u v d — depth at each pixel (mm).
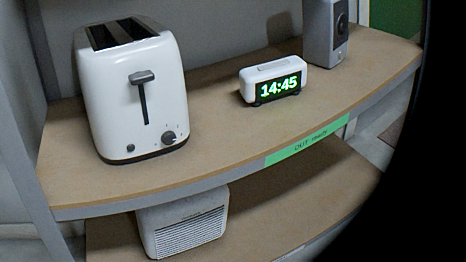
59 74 752
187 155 425
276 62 500
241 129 444
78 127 596
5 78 752
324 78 484
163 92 429
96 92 431
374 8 823
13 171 361
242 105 515
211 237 549
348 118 368
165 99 430
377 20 831
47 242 384
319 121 372
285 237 473
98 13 732
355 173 536
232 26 741
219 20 738
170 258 557
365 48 509
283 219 537
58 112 681
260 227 550
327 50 504
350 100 376
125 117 428
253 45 749
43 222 376
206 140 448
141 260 576
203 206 532
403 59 381
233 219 622
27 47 742
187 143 457
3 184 801
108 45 632
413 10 831
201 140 453
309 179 631
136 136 432
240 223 596
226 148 410
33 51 712
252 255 468
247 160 369
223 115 505
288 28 745
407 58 375
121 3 730
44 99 761
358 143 743
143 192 371
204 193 550
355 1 738
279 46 716
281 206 588
